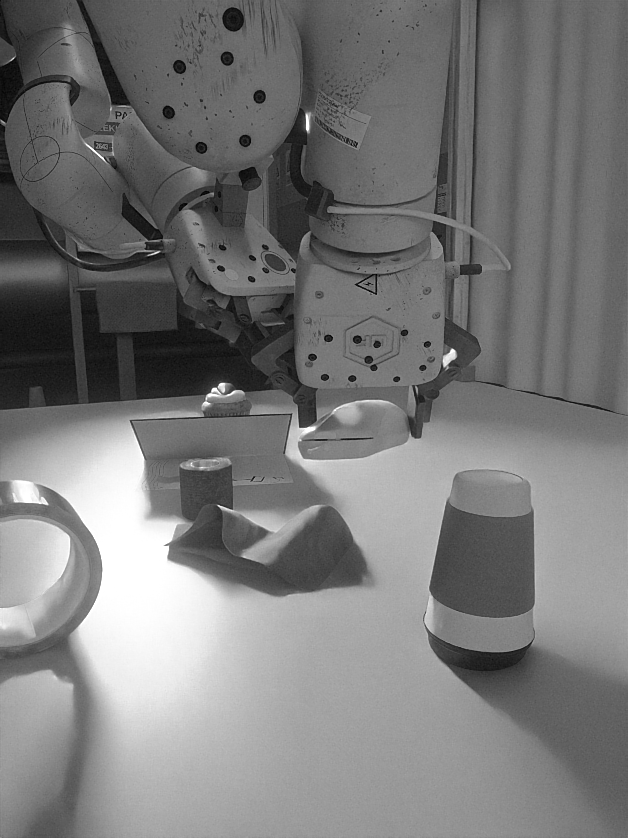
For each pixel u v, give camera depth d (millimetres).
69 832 255
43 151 544
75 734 313
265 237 563
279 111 270
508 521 350
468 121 1364
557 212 1180
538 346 1274
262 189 3429
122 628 413
